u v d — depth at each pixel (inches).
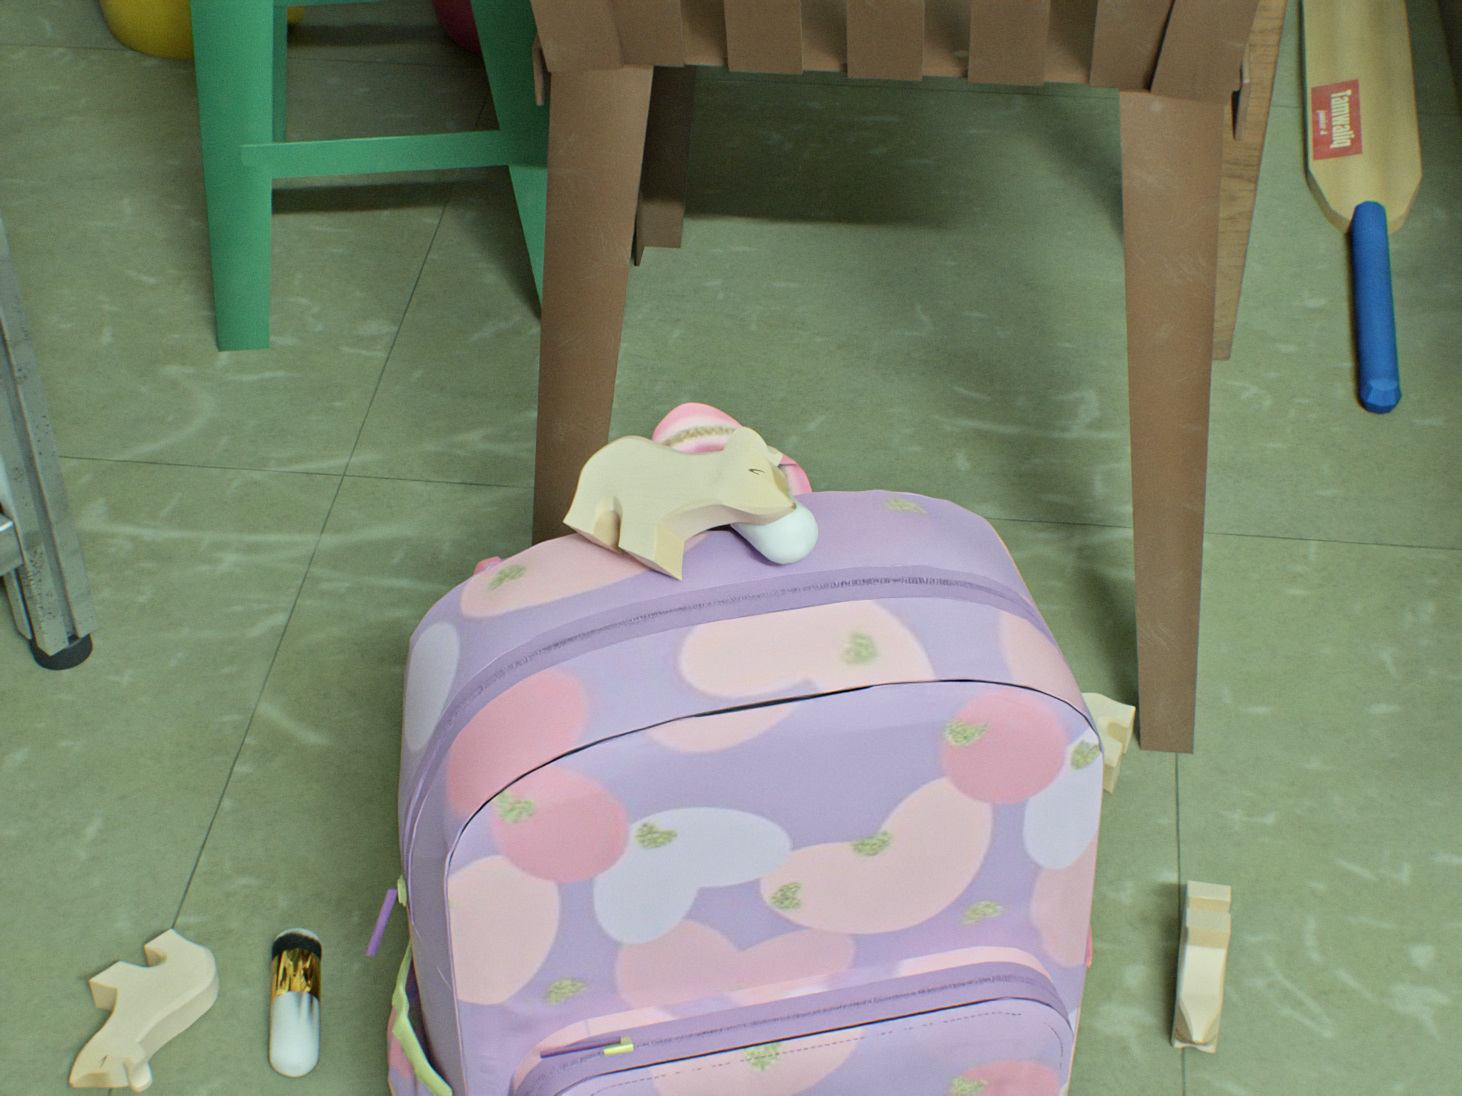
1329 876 60.97
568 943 44.72
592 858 43.41
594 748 42.10
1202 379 59.52
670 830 43.42
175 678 66.94
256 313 77.57
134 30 92.01
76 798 63.60
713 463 43.37
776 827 44.01
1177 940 59.50
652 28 57.14
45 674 67.13
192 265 81.98
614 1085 45.28
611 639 43.22
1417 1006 57.88
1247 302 79.51
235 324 77.73
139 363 77.87
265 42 72.28
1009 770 44.43
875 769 43.61
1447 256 81.33
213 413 75.85
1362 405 75.33
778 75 90.83
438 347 78.29
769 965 46.34
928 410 75.45
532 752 42.32
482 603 45.21
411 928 47.26
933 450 73.96
